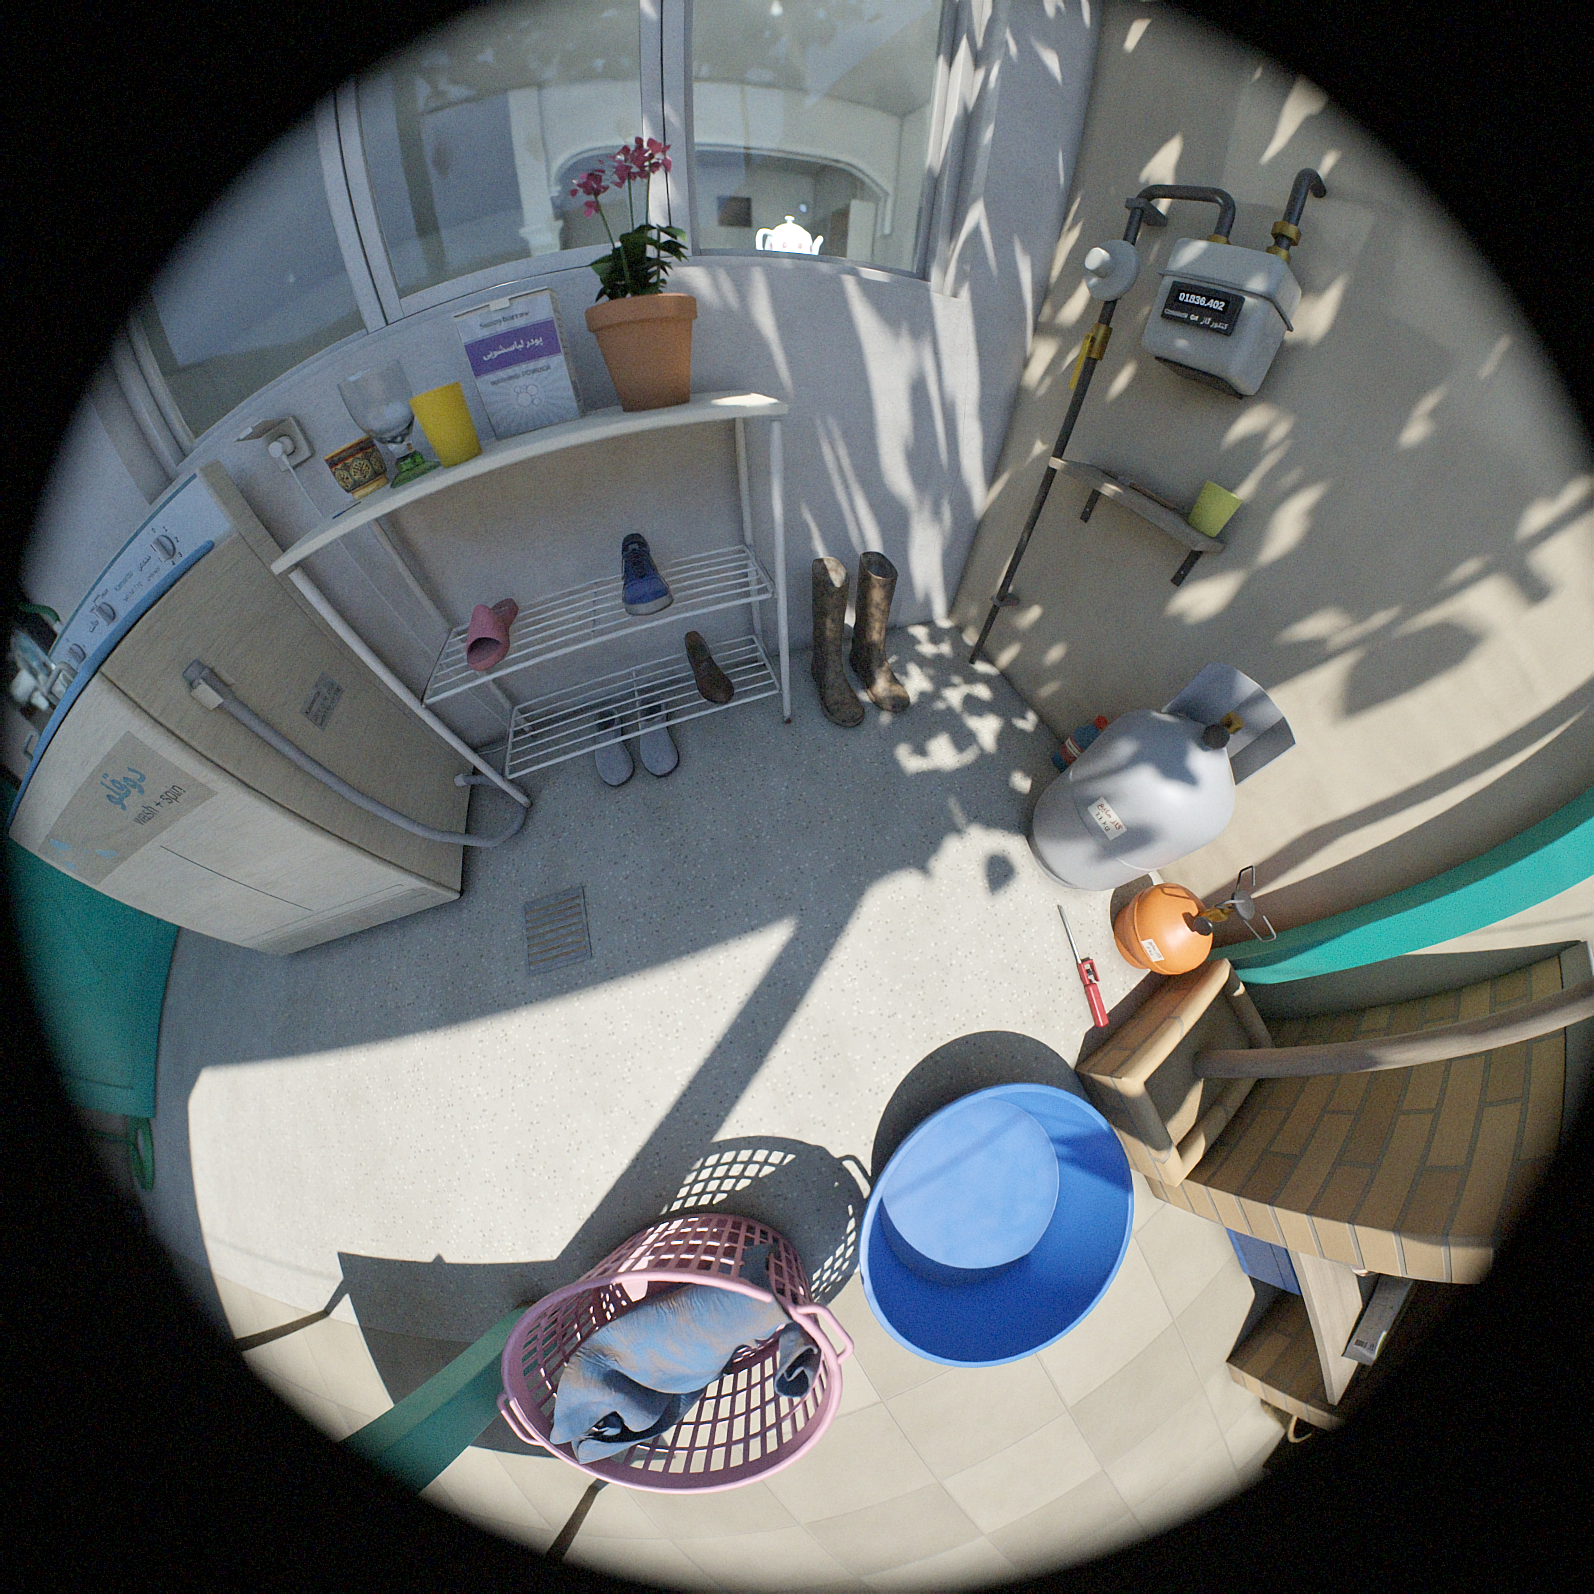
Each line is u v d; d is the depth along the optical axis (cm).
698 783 93.1
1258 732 44.8
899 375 63.9
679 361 37.8
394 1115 40.6
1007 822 91.1
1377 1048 19.3
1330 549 31.7
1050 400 66.8
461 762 82.5
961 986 69.2
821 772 96.8
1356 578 29.4
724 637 107.3
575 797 88.4
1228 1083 44.1
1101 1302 29.8
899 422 73.4
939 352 61.2
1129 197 23.7
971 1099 45.7
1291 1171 21.5
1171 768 49.3
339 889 45.9
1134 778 53.0
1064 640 94.3
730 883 79.4
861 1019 65.3
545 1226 36.9
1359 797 36.1
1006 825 90.6
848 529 94.1
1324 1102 26.3
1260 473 37.1
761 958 71.1
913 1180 48.2
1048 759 103.3
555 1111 49.9
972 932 75.5
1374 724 32.1
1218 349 27.0
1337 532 29.6
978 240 40.9
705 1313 23.5
